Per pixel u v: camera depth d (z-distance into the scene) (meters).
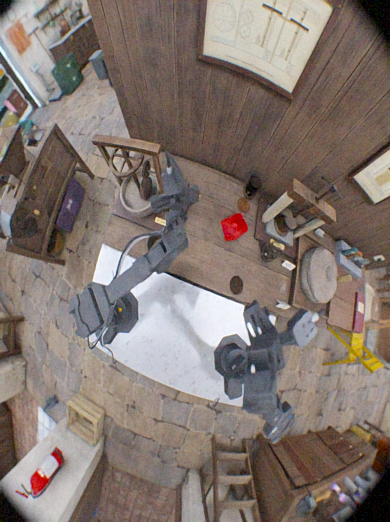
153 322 0.735
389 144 0.194
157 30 0.311
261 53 0.286
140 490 1.100
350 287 0.789
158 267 0.367
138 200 0.800
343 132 0.322
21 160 0.752
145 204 0.797
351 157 0.365
